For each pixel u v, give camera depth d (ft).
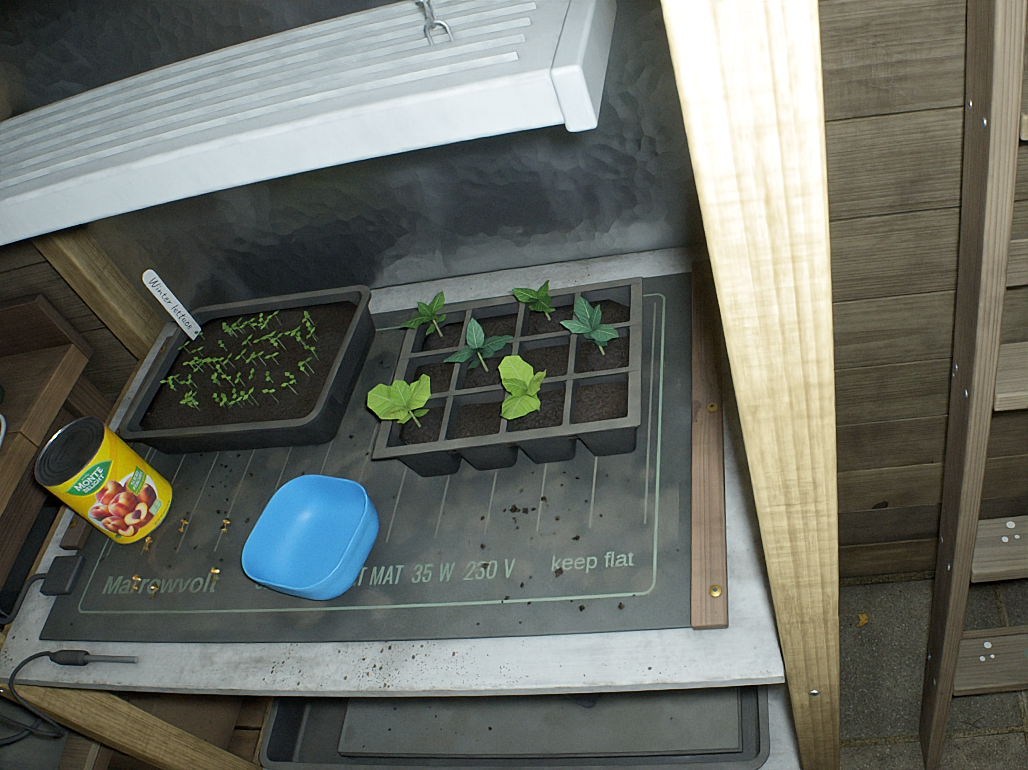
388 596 1.937
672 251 2.628
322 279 2.751
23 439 2.682
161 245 2.606
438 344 2.274
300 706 3.262
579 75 1.156
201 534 2.168
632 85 2.178
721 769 2.707
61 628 2.028
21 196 1.303
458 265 2.706
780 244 0.733
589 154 2.358
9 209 1.319
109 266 2.642
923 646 4.418
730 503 1.965
